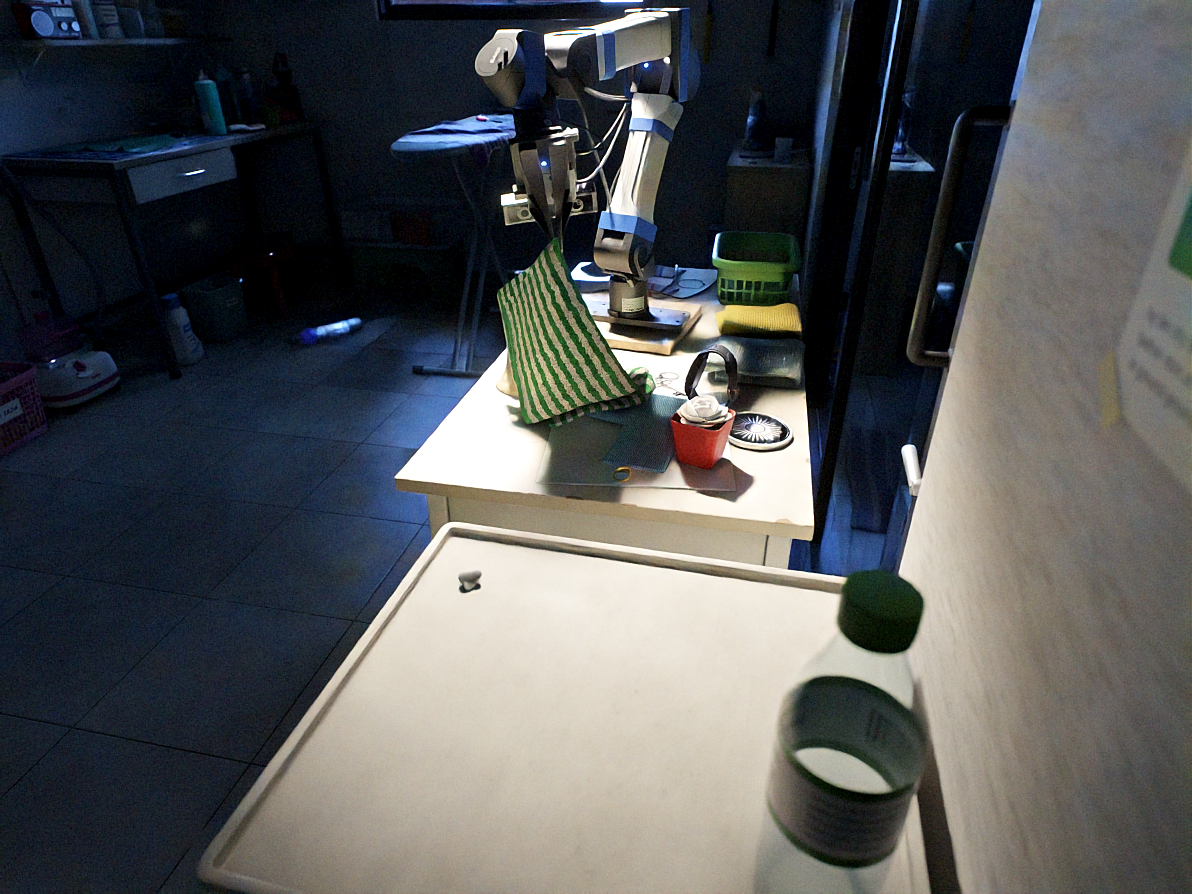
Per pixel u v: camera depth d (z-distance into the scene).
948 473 0.583
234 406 2.763
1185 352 0.275
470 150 2.500
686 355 1.137
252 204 4.000
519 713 0.524
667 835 0.444
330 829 0.448
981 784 0.446
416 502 2.197
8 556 1.980
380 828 0.449
